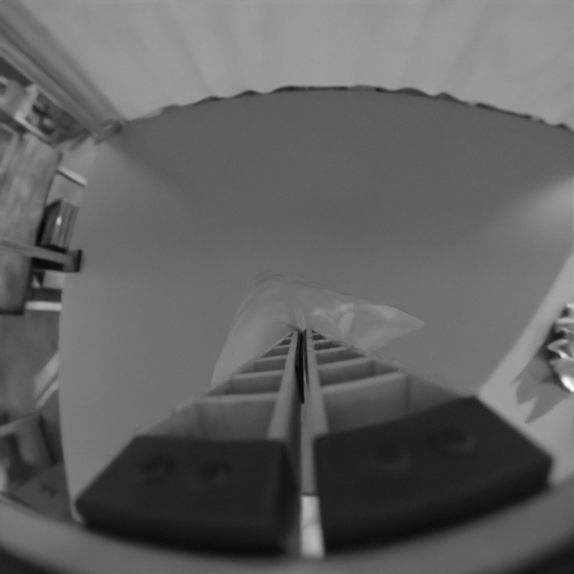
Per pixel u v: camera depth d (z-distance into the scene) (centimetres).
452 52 31.1
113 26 25.8
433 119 41.6
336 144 41.9
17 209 62.0
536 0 18.1
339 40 32.9
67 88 33.0
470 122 40.9
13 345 133.5
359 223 39.0
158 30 27.9
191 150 44.6
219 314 38.5
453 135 40.6
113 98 40.9
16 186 60.1
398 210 38.8
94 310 40.9
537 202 36.8
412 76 40.1
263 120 44.3
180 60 35.3
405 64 36.3
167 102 47.4
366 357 5.0
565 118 36.9
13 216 60.7
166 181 43.8
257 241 39.9
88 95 39.0
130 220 43.2
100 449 36.0
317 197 40.3
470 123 40.9
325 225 39.4
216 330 38.1
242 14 27.3
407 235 38.0
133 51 31.7
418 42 31.2
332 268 38.2
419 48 32.7
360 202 39.6
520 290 34.6
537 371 31.8
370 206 39.3
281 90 93.8
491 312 34.7
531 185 37.5
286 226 39.9
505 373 32.6
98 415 37.3
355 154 41.2
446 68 34.9
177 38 30.8
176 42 31.4
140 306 40.0
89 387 38.4
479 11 22.5
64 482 84.7
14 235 62.0
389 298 36.7
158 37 29.2
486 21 24.5
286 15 28.6
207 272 39.8
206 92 46.0
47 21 20.7
